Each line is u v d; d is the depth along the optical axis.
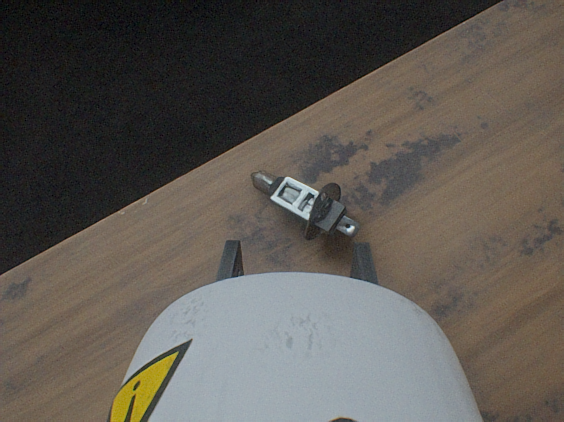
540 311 0.131
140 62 1.302
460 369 0.071
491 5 1.255
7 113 1.279
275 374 0.056
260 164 0.158
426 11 1.270
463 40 0.170
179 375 0.060
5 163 1.214
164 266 0.147
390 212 0.147
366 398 0.054
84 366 0.138
